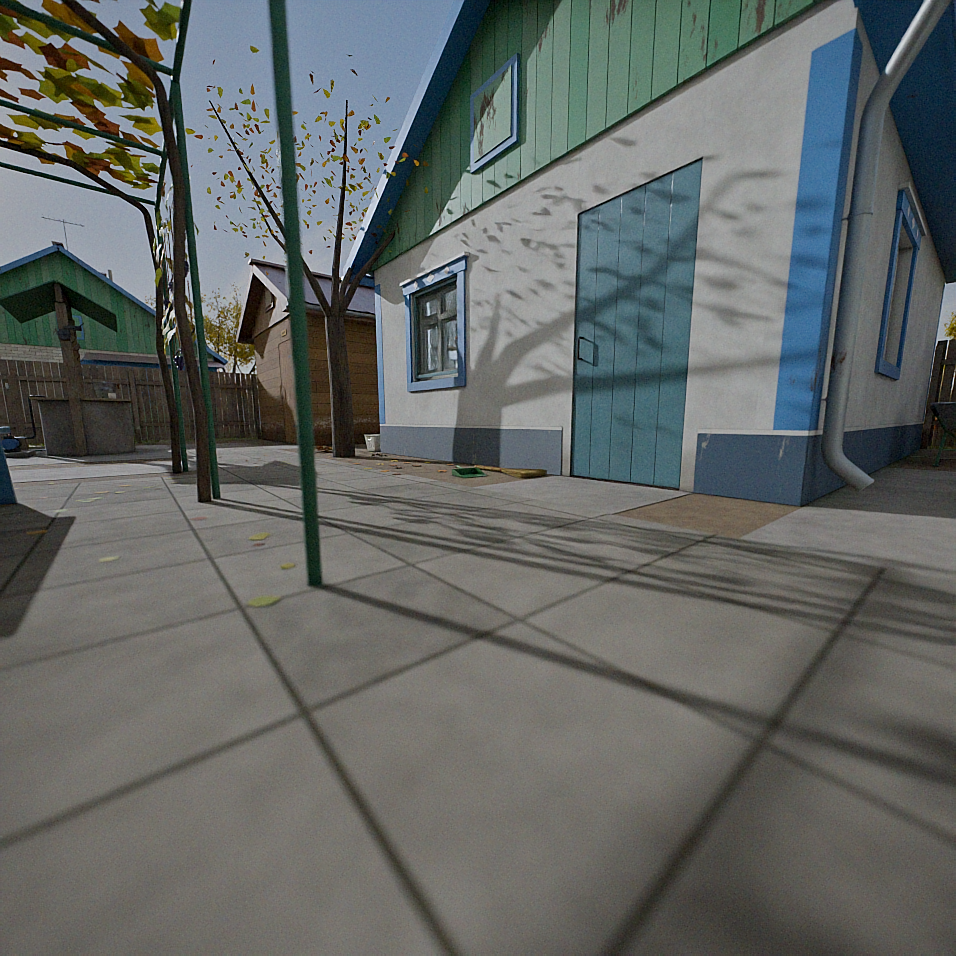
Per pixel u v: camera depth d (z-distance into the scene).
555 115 3.183
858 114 2.128
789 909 0.410
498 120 3.577
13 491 2.424
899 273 3.752
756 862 0.453
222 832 0.489
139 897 0.423
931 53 2.171
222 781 0.558
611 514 2.090
